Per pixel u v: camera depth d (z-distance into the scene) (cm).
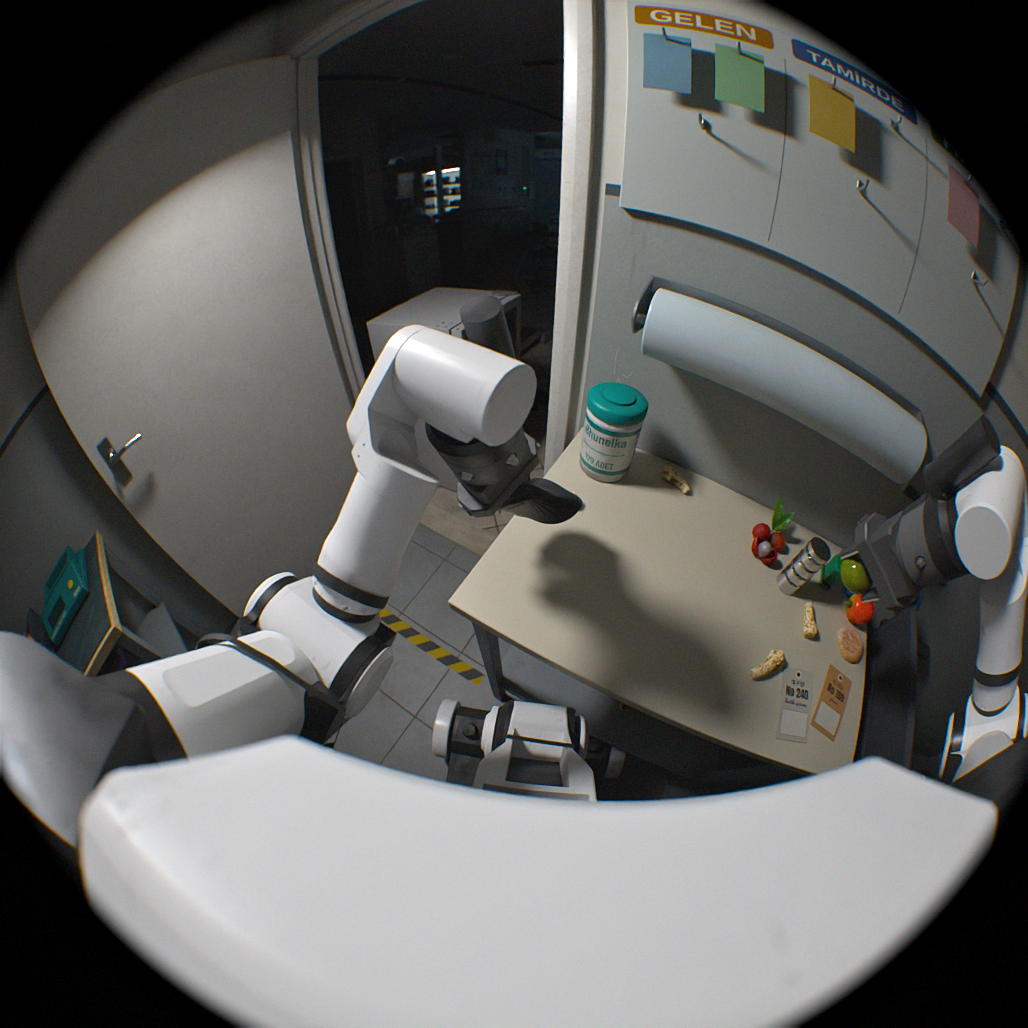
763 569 56.0
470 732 89.3
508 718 59.0
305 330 93.4
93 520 53.5
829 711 38.2
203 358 67.1
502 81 142.6
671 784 95.8
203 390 71.8
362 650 26.0
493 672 85.9
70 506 43.8
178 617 90.4
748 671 44.8
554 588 54.8
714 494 67.3
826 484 53.3
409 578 148.3
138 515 64.2
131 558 70.5
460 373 23.1
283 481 113.6
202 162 28.7
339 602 26.7
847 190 17.3
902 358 29.0
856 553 31.9
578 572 56.5
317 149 55.9
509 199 445.4
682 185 32.8
